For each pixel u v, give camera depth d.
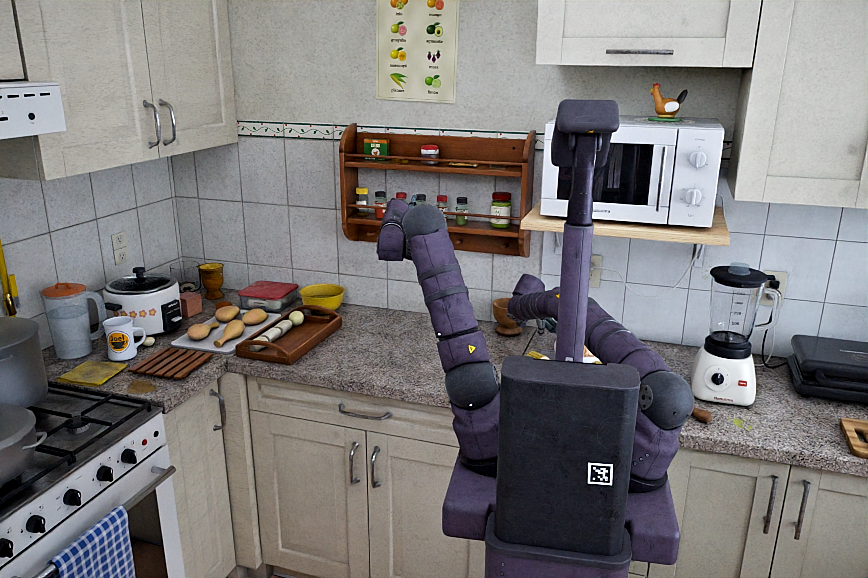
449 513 1.369
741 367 1.938
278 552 2.465
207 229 2.850
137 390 2.029
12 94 1.621
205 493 2.267
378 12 2.362
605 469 1.189
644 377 1.430
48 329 2.320
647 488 1.404
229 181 2.748
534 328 2.506
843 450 1.749
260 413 2.299
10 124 1.624
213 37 2.475
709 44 1.789
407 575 2.318
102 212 2.489
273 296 2.618
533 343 2.377
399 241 1.858
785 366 2.216
